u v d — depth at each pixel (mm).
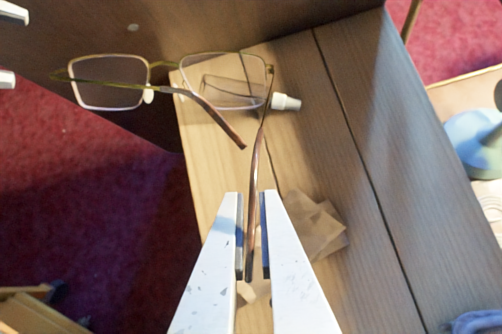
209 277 86
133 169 1173
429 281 438
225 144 540
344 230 474
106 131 1235
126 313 1031
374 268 453
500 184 783
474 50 1111
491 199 771
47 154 1245
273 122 539
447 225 455
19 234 1166
